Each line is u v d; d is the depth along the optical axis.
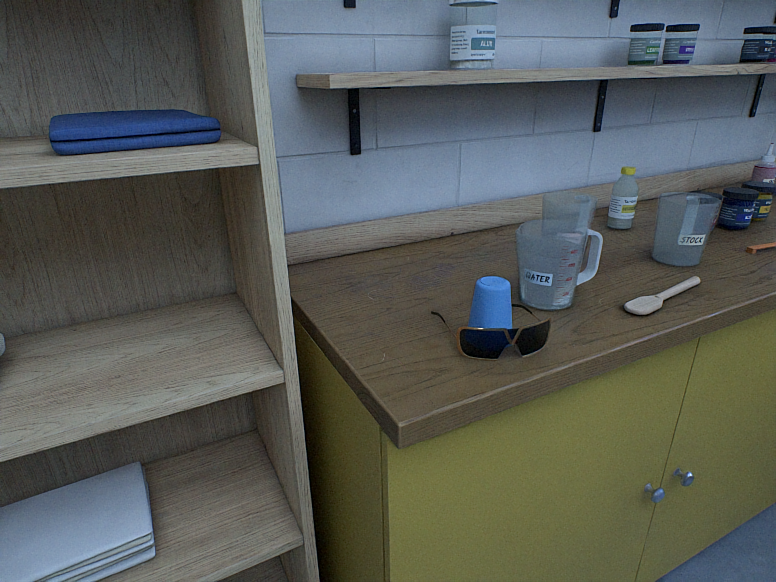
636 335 0.789
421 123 1.143
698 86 1.526
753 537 1.488
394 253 1.157
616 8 1.271
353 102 1.046
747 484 1.309
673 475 1.083
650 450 0.994
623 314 0.856
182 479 1.065
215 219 0.998
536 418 0.782
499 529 0.844
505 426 0.753
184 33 0.865
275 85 0.971
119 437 1.065
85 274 0.925
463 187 1.258
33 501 0.931
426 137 1.161
